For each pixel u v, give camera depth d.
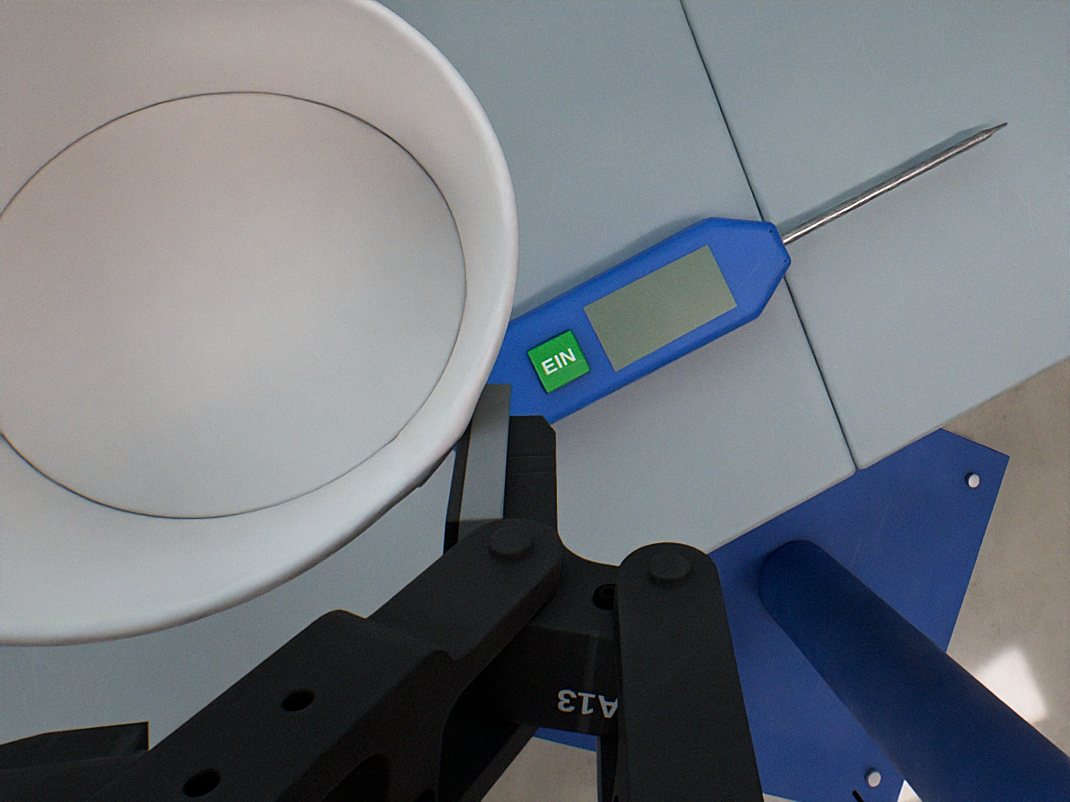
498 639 0.103
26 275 0.155
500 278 0.139
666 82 0.351
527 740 0.116
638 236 0.340
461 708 0.112
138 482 0.155
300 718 0.082
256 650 0.284
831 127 0.374
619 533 0.327
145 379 0.158
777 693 1.207
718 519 0.340
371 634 0.092
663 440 0.336
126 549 0.139
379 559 0.299
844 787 1.226
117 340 0.158
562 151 0.334
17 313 0.153
